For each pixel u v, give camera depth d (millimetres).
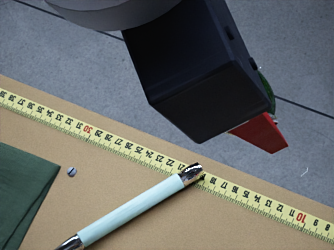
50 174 761
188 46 348
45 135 785
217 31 345
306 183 1704
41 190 755
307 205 727
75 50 1906
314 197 1689
